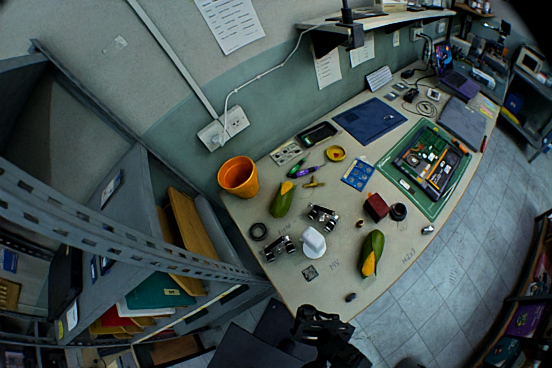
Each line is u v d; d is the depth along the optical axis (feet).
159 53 1.053
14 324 1.500
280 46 1.475
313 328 0.968
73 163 1.228
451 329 2.051
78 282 0.982
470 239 2.568
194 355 3.175
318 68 1.870
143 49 0.954
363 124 2.212
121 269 0.876
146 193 1.081
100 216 0.582
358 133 2.185
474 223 2.618
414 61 2.402
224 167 2.227
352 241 1.732
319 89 2.159
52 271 1.216
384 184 1.813
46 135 0.872
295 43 1.498
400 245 1.507
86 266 1.073
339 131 2.321
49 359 2.236
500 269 1.790
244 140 2.270
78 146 1.168
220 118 1.814
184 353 3.505
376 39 1.724
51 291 1.084
